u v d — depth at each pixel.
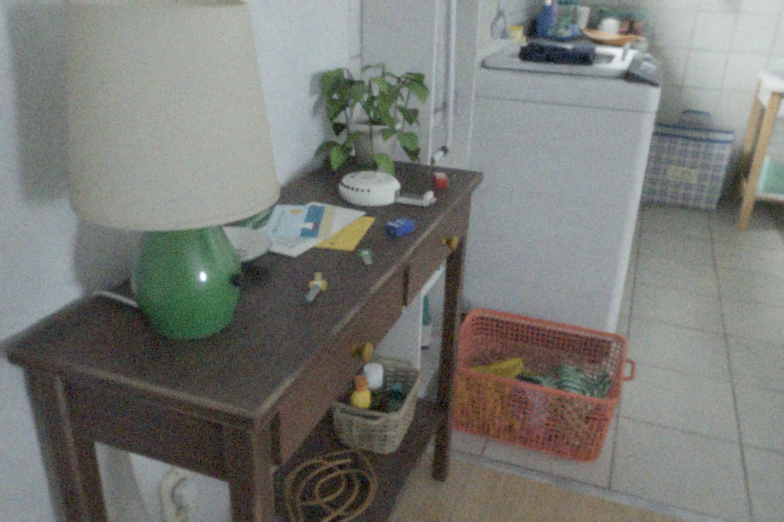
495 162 2.108
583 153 2.004
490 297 2.287
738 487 1.750
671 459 1.842
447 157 1.992
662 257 3.123
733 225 3.542
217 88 0.651
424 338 2.132
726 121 3.832
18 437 0.824
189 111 0.640
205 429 0.732
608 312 2.161
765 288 2.851
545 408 1.887
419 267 1.138
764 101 3.426
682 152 3.660
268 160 0.732
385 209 1.213
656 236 3.364
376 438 1.480
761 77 3.447
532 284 2.214
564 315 2.217
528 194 2.108
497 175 2.122
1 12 0.708
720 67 3.744
